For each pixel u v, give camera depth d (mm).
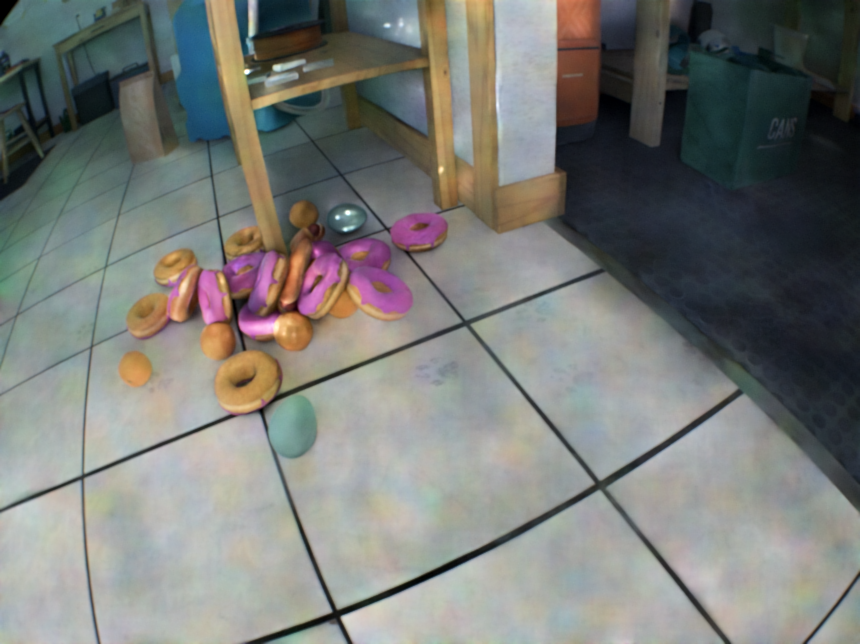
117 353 749
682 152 1158
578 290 800
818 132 1523
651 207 996
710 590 433
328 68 803
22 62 2028
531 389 657
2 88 2110
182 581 460
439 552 498
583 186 1067
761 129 968
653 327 729
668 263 847
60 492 532
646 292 785
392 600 459
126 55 2697
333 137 1390
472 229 948
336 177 1167
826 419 572
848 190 1125
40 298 918
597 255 864
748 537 470
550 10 697
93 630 389
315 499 548
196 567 475
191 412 648
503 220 911
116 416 642
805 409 590
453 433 612
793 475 518
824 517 466
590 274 831
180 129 1766
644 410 618
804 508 481
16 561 431
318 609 449
